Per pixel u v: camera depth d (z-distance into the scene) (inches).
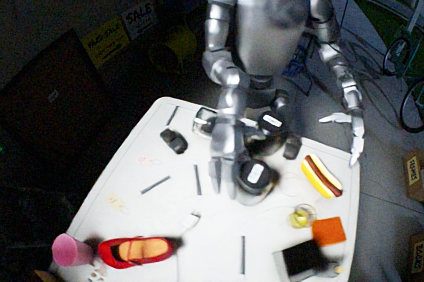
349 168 19.68
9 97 30.52
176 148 21.50
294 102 68.48
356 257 38.81
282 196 19.64
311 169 19.47
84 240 16.54
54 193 34.35
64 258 13.39
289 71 74.50
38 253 19.05
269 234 17.51
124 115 65.07
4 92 28.34
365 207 46.16
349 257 15.61
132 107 67.17
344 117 19.87
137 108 66.82
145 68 80.82
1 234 14.42
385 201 46.58
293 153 21.08
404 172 51.62
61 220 43.70
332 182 18.83
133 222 18.02
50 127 44.39
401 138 59.95
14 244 15.09
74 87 48.92
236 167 15.07
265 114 19.86
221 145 15.41
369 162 54.29
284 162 21.88
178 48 67.03
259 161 16.82
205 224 18.13
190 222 17.61
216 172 16.73
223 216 18.58
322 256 15.98
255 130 17.68
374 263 37.08
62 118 47.61
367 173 52.12
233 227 17.97
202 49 88.81
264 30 18.47
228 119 15.33
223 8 17.08
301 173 21.08
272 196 19.67
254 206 19.12
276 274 15.36
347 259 15.52
